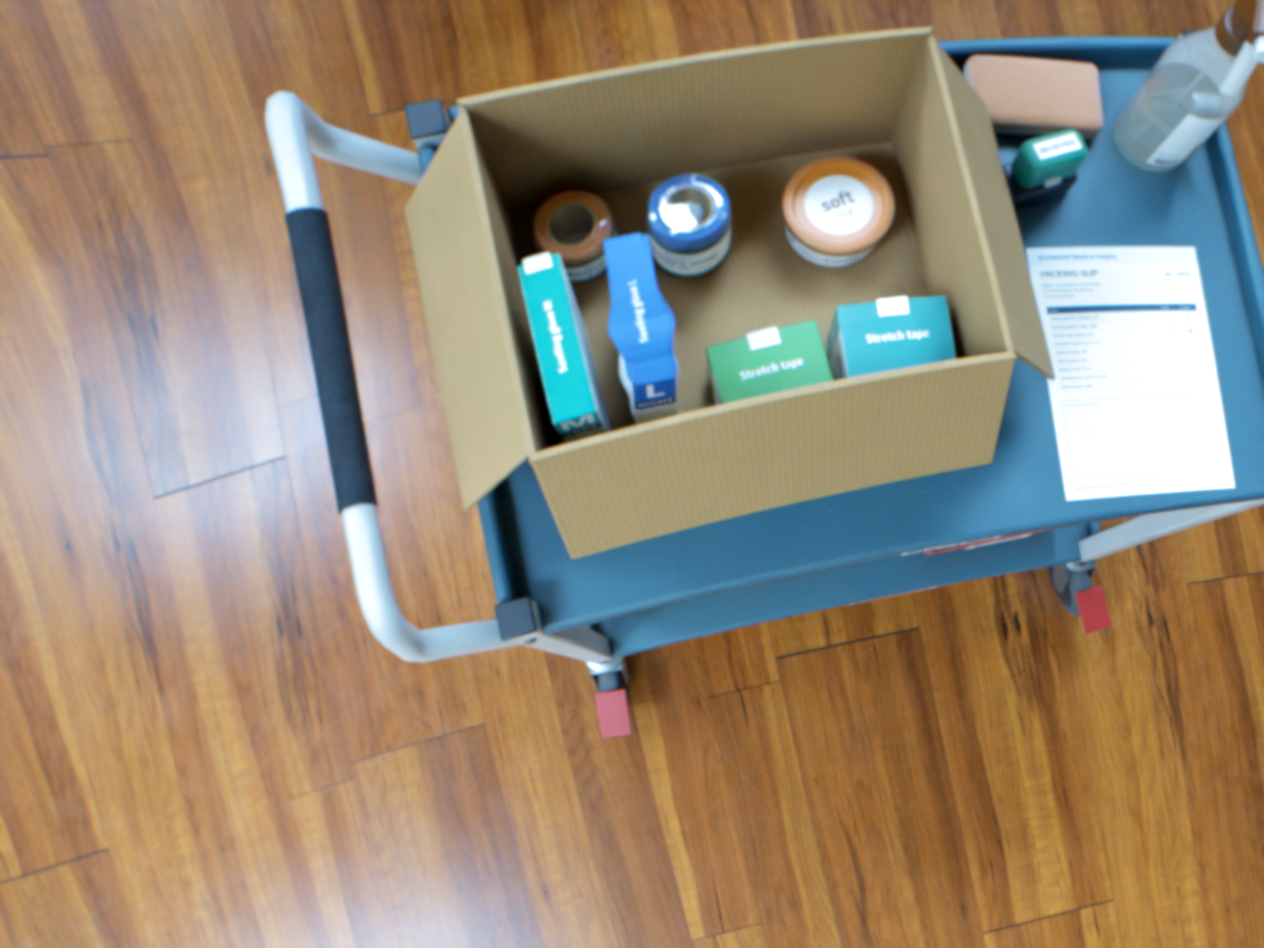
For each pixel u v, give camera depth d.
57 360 1.076
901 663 1.443
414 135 0.597
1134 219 0.762
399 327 1.181
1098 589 1.384
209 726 1.227
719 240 0.639
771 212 0.693
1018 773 1.513
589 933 1.416
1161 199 0.763
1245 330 0.803
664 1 1.157
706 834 1.428
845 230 0.671
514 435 0.567
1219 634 1.540
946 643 1.452
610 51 1.157
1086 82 0.702
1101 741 1.532
